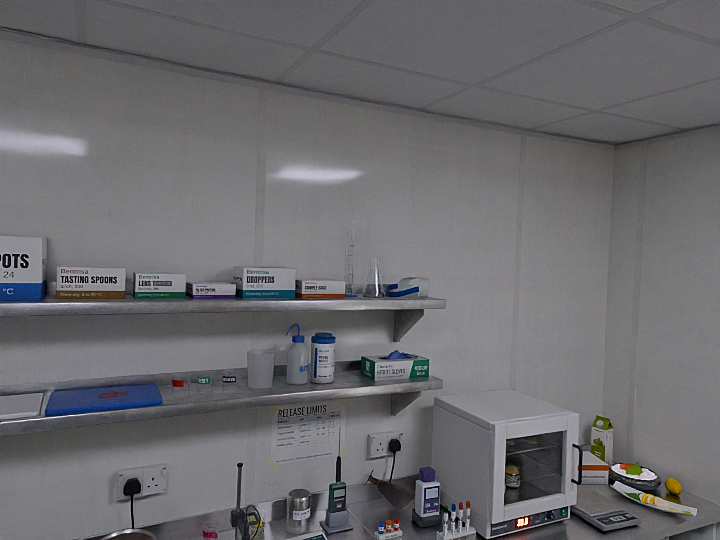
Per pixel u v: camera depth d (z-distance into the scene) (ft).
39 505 5.316
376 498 6.981
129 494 5.506
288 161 6.319
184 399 5.253
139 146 5.585
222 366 6.059
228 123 5.987
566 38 4.710
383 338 6.999
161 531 5.787
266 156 6.196
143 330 5.669
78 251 5.371
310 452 6.587
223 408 5.284
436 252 7.329
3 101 5.058
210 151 5.909
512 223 7.924
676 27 4.451
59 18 4.729
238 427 6.170
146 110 5.604
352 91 6.402
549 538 6.213
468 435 6.342
